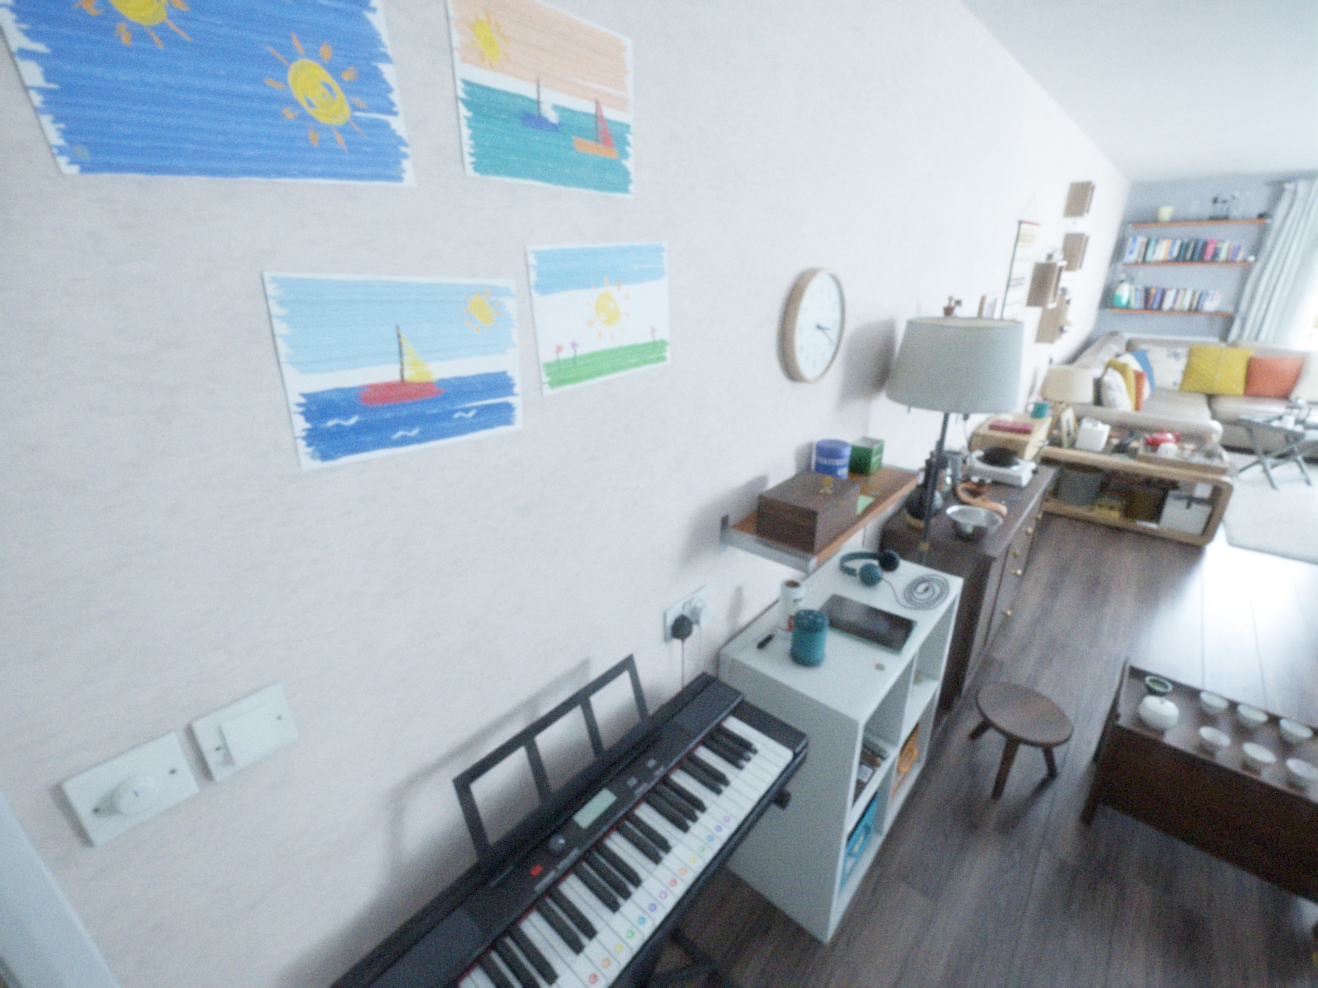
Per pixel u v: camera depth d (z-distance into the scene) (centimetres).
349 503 68.4
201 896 66.2
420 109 64.1
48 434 48.2
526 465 87.1
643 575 116.1
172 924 64.6
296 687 68.8
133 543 54.1
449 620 83.1
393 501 72.5
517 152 73.8
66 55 44.0
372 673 75.9
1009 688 202.4
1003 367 160.2
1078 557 343.8
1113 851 173.8
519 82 71.9
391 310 66.7
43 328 46.6
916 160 169.8
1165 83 248.8
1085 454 383.9
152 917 62.9
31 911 53.7
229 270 54.7
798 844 146.5
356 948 84.4
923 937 152.4
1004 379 161.3
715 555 135.8
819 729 130.5
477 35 66.6
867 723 167.4
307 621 67.9
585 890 85.8
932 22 156.2
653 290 98.7
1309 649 261.4
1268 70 232.9
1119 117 308.9
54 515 49.6
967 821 183.6
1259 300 552.3
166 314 52.0
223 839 66.6
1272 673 246.7
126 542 53.7
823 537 126.2
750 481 140.1
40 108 43.7
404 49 61.5
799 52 114.3
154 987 64.7
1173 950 148.8
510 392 81.7
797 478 138.8
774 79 110.3
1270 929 153.2
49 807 54.0
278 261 57.5
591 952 78.1
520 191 75.6
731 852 95.9
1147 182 584.7
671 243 99.5
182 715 60.5
